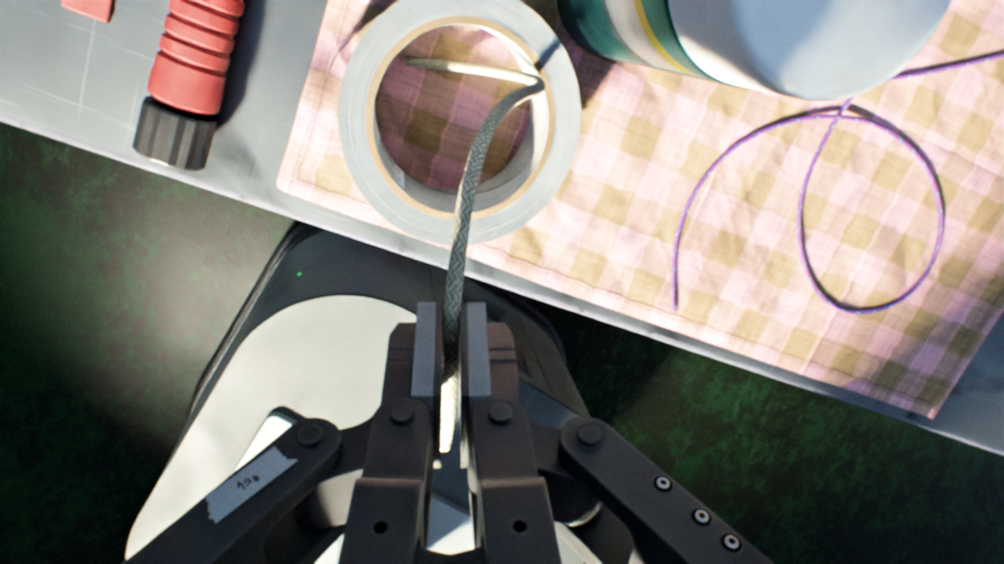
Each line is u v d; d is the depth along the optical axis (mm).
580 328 1018
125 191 860
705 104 356
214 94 297
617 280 385
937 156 384
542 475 136
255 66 321
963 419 458
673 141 361
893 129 374
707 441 1126
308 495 133
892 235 399
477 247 367
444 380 180
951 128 379
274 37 317
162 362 948
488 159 349
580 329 1019
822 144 370
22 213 852
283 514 123
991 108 379
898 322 422
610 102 349
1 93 310
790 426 1139
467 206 174
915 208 395
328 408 673
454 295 171
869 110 368
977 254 412
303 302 630
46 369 929
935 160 385
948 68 364
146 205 870
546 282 380
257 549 120
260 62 320
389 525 112
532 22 286
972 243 409
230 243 902
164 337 936
